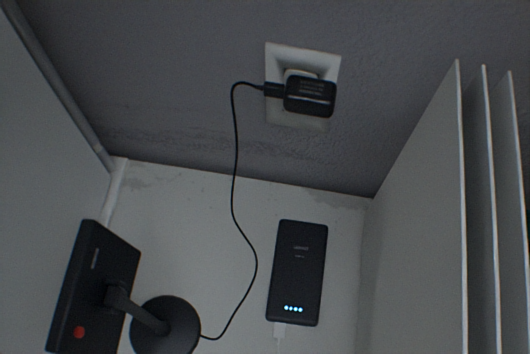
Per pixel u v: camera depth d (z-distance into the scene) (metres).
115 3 0.335
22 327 0.387
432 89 0.400
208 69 0.407
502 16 0.311
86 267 0.319
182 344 0.498
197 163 0.585
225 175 0.582
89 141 0.477
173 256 0.539
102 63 0.408
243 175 0.604
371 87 0.408
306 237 0.554
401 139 0.482
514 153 0.291
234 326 0.524
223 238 0.555
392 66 0.378
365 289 0.514
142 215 0.549
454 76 0.304
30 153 0.360
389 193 0.456
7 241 0.348
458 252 0.265
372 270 0.490
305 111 0.395
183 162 0.586
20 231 0.365
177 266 0.536
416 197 0.362
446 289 0.276
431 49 0.353
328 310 0.547
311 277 0.540
